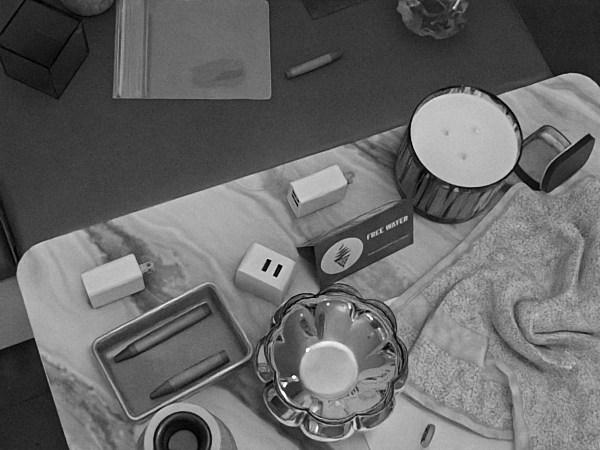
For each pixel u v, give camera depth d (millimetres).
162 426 630
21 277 865
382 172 936
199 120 1239
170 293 872
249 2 1311
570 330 852
